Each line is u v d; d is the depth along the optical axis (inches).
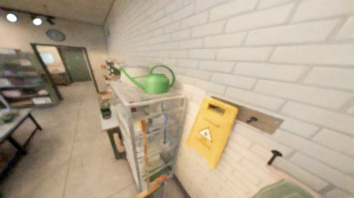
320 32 11.61
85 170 58.48
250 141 20.40
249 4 15.79
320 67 12.12
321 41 11.70
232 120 19.56
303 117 14.09
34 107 119.19
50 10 91.73
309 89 13.12
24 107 114.88
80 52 214.22
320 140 13.36
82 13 94.01
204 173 34.53
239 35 17.70
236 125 21.89
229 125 20.23
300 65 13.32
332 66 11.55
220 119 21.56
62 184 51.66
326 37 11.40
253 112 17.93
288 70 14.19
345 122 11.67
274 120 15.90
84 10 87.14
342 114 11.74
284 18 13.44
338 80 11.39
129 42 64.36
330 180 13.48
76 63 218.15
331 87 11.90
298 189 12.72
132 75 32.79
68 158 64.49
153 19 37.45
